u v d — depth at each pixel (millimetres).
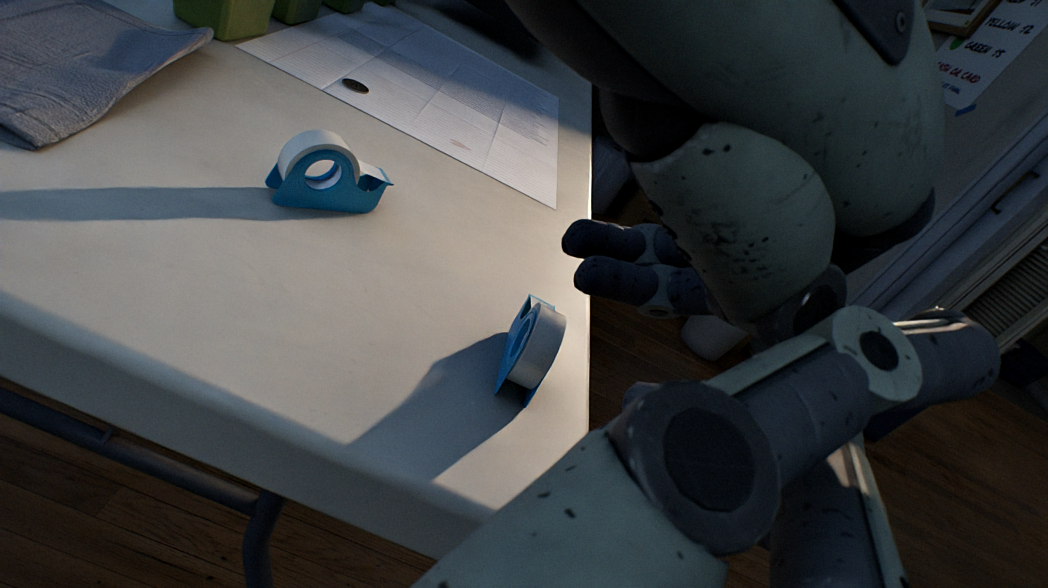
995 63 1842
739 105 77
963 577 1798
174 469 500
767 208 89
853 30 74
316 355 243
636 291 176
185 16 429
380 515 228
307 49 512
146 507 835
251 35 469
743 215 90
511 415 273
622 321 2019
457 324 307
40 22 332
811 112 79
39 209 231
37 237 220
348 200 334
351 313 274
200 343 219
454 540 231
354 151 405
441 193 420
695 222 94
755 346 2334
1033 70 1687
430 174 436
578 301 394
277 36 501
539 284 386
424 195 405
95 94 296
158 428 216
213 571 813
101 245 232
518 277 379
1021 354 4200
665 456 64
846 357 84
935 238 1726
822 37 72
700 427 67
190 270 245
